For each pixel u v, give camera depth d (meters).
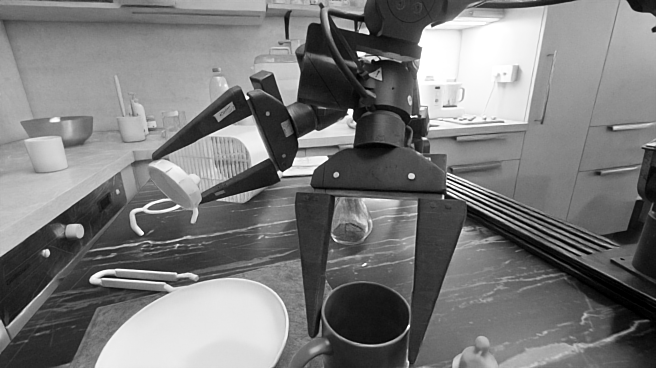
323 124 0.434
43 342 0.370
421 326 0.235
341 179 0.290
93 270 0.513
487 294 0.433
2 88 1.360
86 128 1.234
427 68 2.011
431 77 1.778
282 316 0.373
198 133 0.369
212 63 1.677
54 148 0.860
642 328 0.369
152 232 0.641
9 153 1.131
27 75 1.485
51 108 1.549
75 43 1.497
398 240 0.585
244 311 0.394
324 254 0.286
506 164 1.637
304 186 0.900
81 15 1.351
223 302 0.411
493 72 1.694
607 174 1.819
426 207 0.255
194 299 0.416
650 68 1.702
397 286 0.455
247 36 1.682
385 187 0.271
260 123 0.409
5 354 0.354
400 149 0.276
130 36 1.546
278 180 0.464
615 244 0.498
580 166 1.785
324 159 1.140
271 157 0.443
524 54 1.565
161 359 0.328
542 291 0.437
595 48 1.564
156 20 1.492
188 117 1.725
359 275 0.483
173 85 1.659
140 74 1.605
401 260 0.520
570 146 1.719
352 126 1.511
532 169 1.695
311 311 0.271
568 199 1.841
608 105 1.702
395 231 0.620
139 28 1.546
